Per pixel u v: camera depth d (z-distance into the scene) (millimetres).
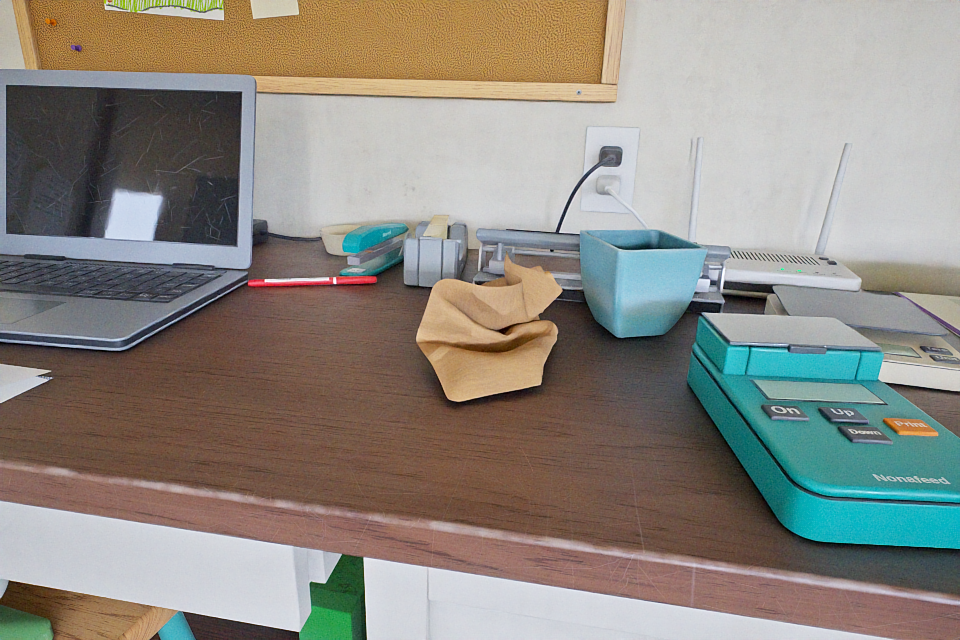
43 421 398
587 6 789
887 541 302
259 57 886
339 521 322
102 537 394
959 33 737
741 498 340
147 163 712
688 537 308
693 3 777
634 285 533
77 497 351
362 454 372
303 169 941
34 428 390
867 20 749
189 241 713
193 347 523
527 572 311
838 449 327
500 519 317
